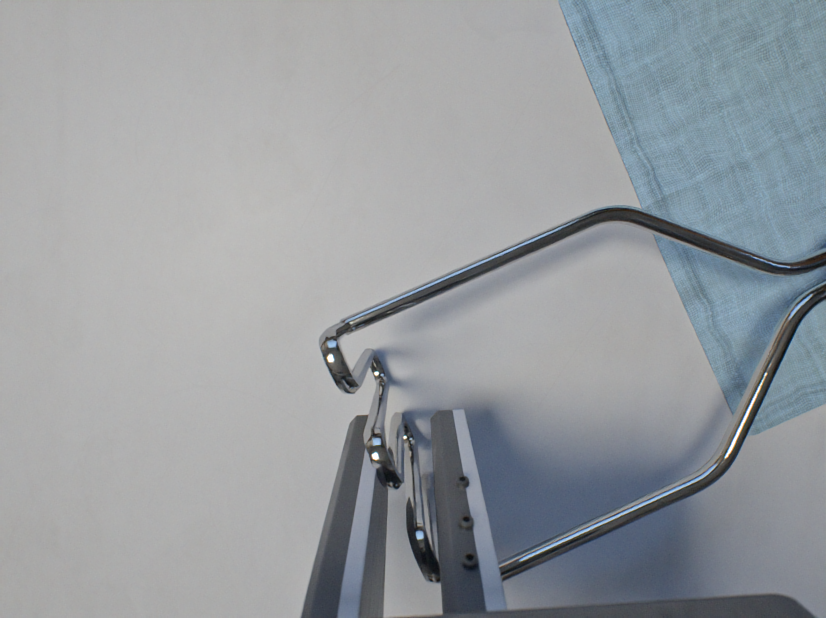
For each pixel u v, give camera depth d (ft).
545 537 0.508
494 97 0.463
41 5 0.464
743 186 0.463
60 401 0.504
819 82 0.452
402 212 0.477
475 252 0.479
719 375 0.484
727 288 0.474
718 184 0.464
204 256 0.485
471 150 0.469
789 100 0.455
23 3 0.464
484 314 0.485
